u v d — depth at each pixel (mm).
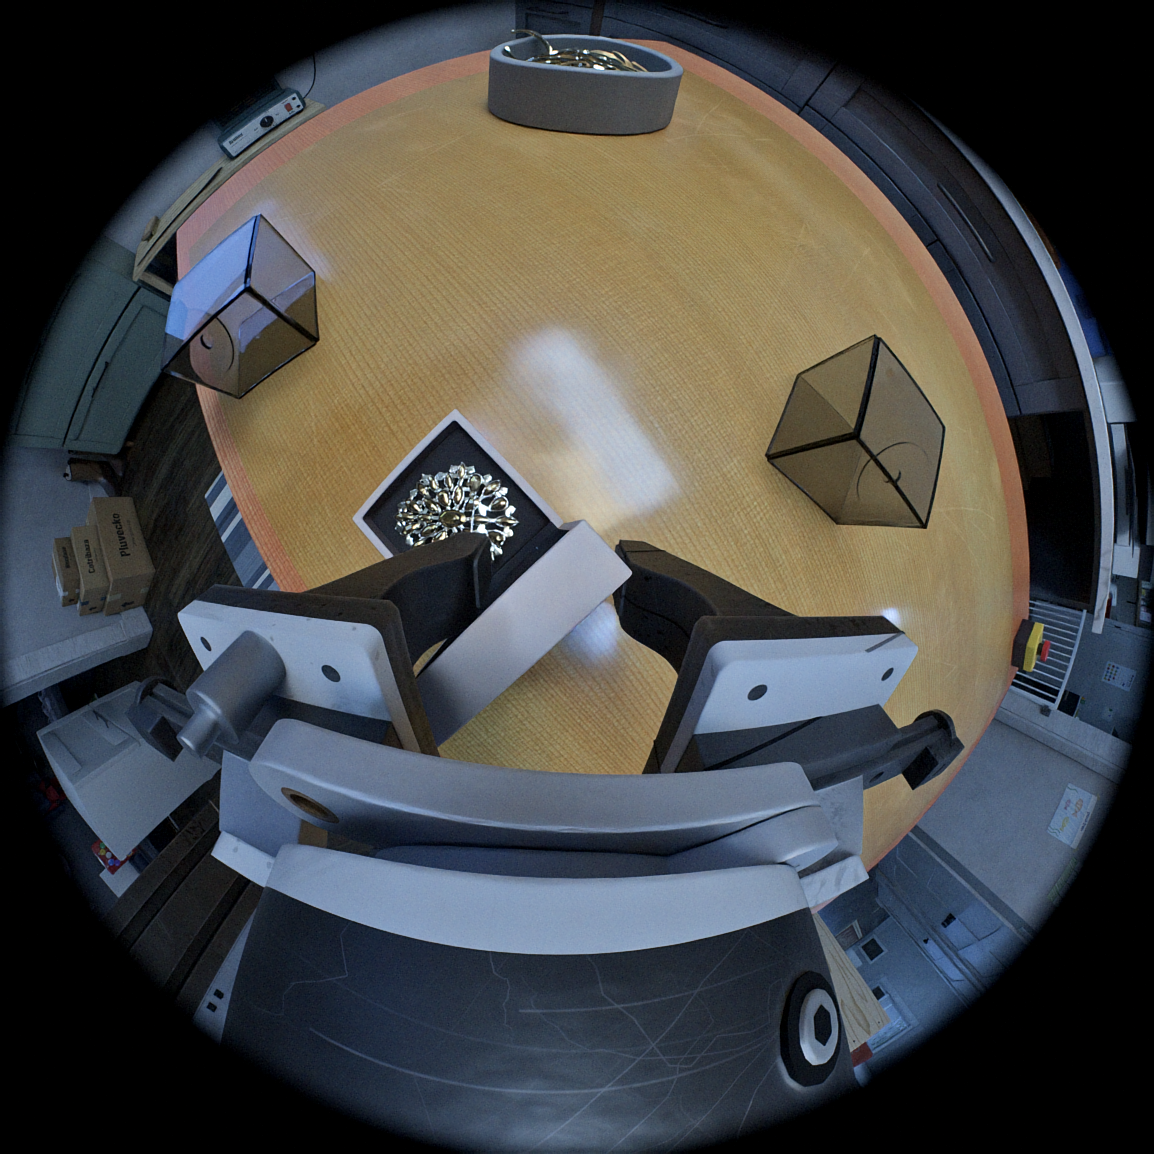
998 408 202
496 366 166
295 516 167
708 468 184
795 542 195
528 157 134
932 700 243
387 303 151
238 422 151
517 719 196
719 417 180
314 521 169
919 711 241
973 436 201
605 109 100
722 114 120
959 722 266
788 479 188
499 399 169
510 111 106
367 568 74
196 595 808
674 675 200
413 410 165
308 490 166
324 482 166
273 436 157
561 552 85
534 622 87
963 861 483
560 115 108
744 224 156
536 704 196
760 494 188
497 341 163
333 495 168
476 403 168
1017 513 231
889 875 1313
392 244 142
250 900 76
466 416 169
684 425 179
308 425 159
